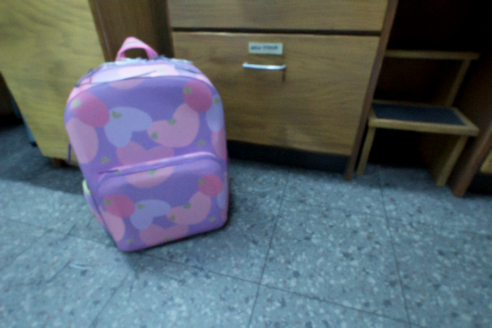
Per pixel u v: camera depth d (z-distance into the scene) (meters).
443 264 0.626
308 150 0.884
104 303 0.561
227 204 0.735
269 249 0.671
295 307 0.547
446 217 0.754
